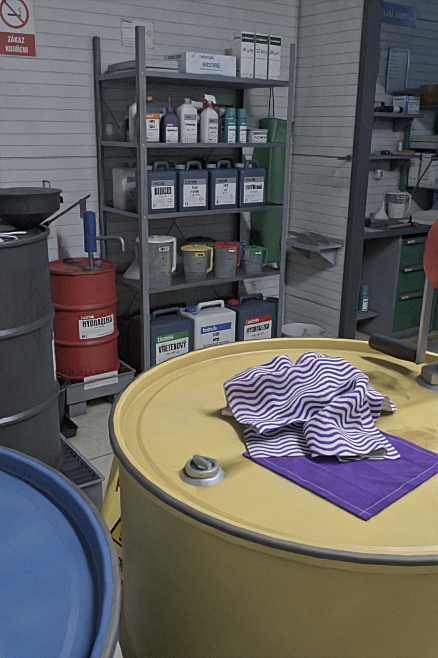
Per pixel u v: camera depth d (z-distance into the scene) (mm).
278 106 4220
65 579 509
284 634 572
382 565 518
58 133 3415
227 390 791
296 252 4520
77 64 3374
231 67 3397
